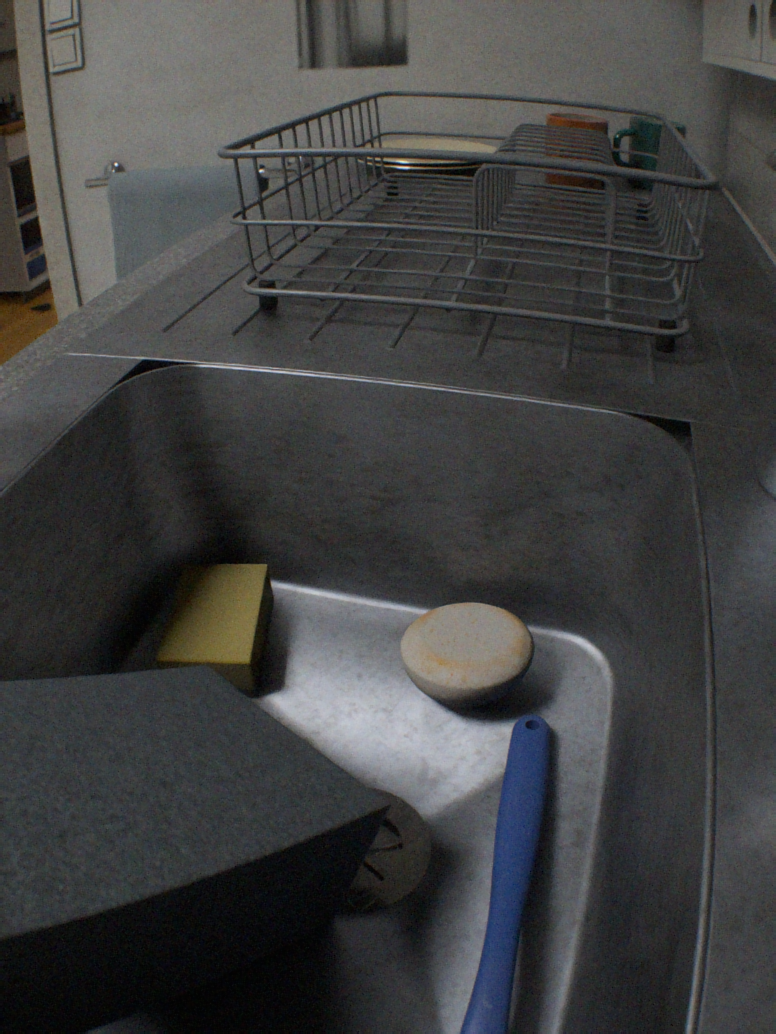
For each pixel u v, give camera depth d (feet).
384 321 1.648
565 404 1.331
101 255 4.383
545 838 1.208
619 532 1.413
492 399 1.365
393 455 1.493
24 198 10.928
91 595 1.435
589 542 1.467
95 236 4.310
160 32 3.401
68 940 0.596
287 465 1.581
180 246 2.253
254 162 1.629
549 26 2.927
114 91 3.680
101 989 0.669
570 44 2.954
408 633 1.467
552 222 2.344
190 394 1.541
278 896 0.900
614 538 1.427
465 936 1.063
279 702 1.487
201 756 0.993
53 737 0.879
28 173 11.134
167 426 1.566
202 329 1.657
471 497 1.494
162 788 0.880
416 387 1.397
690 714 0.835
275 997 0.978
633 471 1.336
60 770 0.820
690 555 1.041
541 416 1.355
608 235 1.747
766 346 1.559
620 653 1.475
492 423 1.392
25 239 10.919
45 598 1.291
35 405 1.406
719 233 2.357
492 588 1.604
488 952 0.932
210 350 1.560
